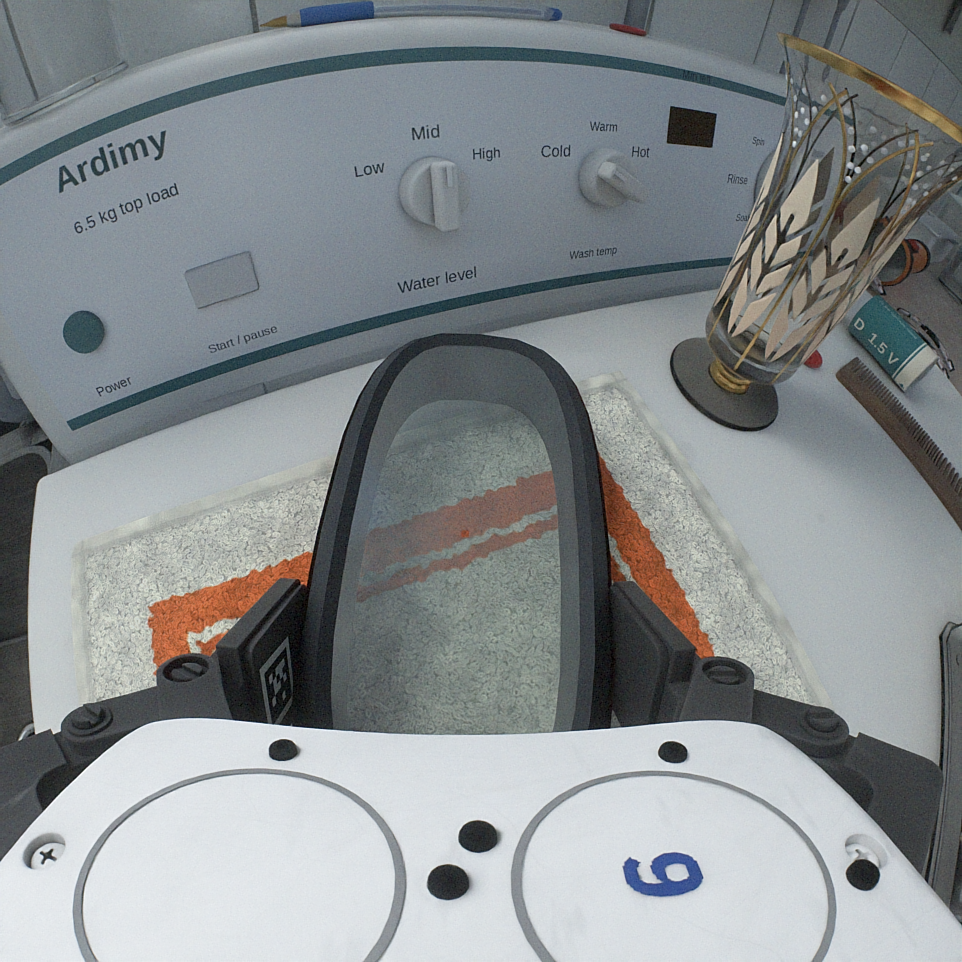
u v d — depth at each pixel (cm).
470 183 18.7
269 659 8.8
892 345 21.0
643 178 21.4
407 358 14.8
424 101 15.4
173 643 12.6
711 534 15.7
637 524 15.8
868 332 22.4
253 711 8.2
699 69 17.5
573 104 17.4
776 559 15.7
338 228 17.9
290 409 18.2
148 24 14.6
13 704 33.7
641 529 15.7
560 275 24.0
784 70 26.4
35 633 12.2
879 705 12.4
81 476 15.9
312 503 15.6
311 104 13.9
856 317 22.8
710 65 17.5
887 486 17.9
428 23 13.3
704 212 24.4
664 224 24.0
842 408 20.5
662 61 16.8
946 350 31.8
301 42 12.1
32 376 15.3
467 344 15.3
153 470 16.3
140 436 20.2
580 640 10.4
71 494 15.4
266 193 15.6
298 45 12.1
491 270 22.3
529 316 25.4
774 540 16.1
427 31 13.4
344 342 21.9
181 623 12.9
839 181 9.5
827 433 19.4
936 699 12.2
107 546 14.0
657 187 22.1
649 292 27.5
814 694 12.5
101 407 18.0
